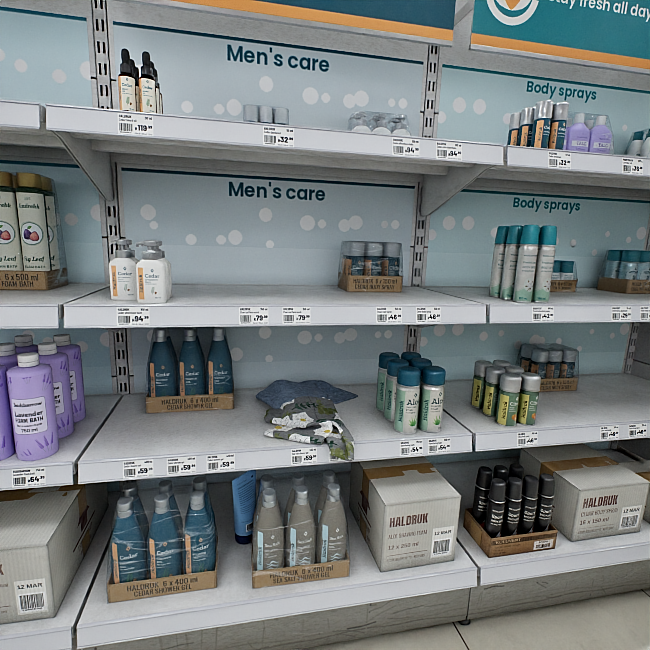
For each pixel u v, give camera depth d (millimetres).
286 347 1300
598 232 1450
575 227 1428
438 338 1403
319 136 817
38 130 813
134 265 862
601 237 1457
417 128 1250
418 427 1054
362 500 1116
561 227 1417
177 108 1109
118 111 740
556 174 1198
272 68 1137
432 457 1492
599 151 1232
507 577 1035
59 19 1018
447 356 1424
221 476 1340
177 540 915
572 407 1229
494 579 1028
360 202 1259
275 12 969
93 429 995
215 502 1240
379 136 843
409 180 1273
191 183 1152
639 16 1155
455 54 1231
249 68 1125
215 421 1059
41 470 834
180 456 889
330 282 1288
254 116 1040
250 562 1014
